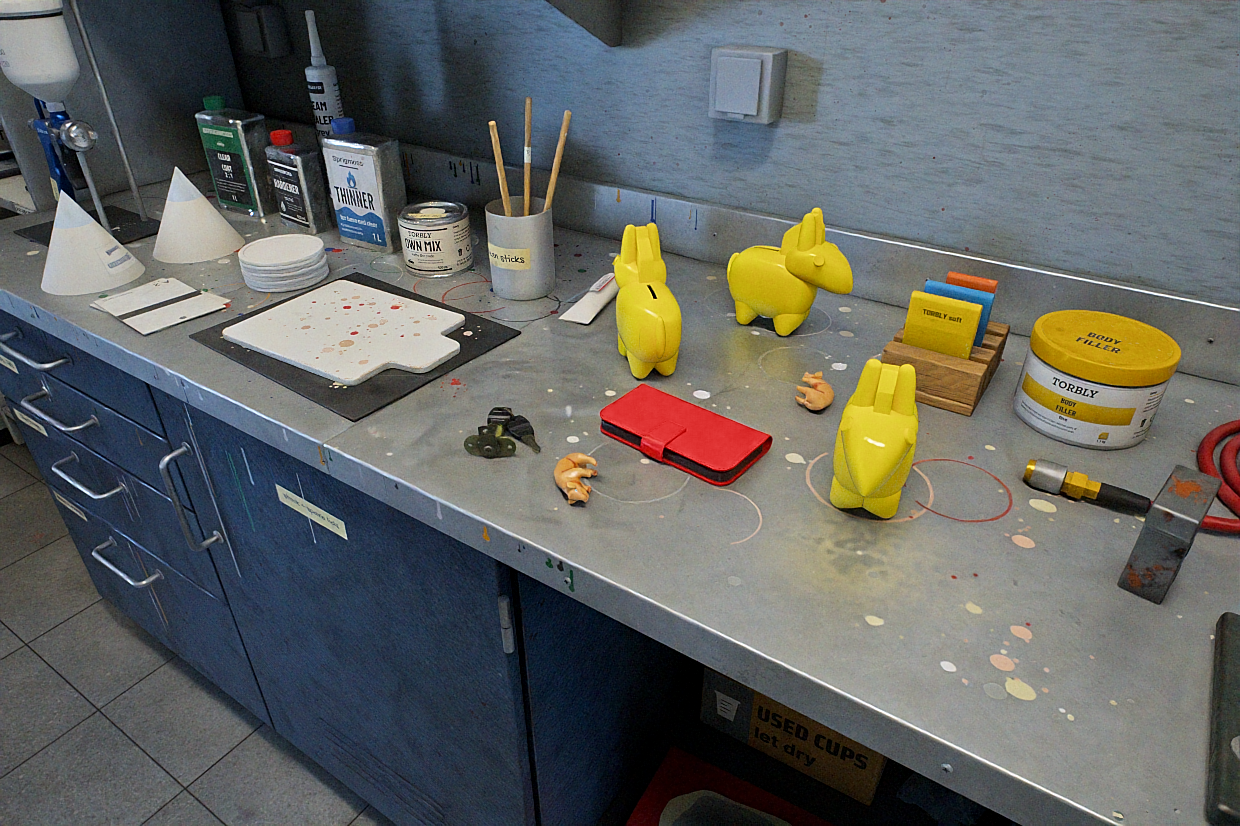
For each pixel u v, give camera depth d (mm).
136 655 1697
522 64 1234
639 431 759
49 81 1125
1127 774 479
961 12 878
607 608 635
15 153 1326
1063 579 618
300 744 1340
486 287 1099
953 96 919
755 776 1216
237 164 1310
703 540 658
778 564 633
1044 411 776
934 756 507
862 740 538
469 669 866
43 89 1133
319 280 1112
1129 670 544
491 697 867
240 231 1294
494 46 1249
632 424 769
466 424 807
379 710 1069
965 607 594
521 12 1194
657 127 1152
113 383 1081
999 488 715
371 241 1209
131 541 1365
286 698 1271
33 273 1148
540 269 1045
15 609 1811
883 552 645
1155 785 473
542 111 1253
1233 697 504
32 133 1334
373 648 987
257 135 1300
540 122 1264
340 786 1442
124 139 1454
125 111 1442
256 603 1152
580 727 1005
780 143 1059
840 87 985
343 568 932
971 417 814
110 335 980
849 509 691
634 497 706
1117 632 573
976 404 823
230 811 1403
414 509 735
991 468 740
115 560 1476
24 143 1329
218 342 954
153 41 1447
